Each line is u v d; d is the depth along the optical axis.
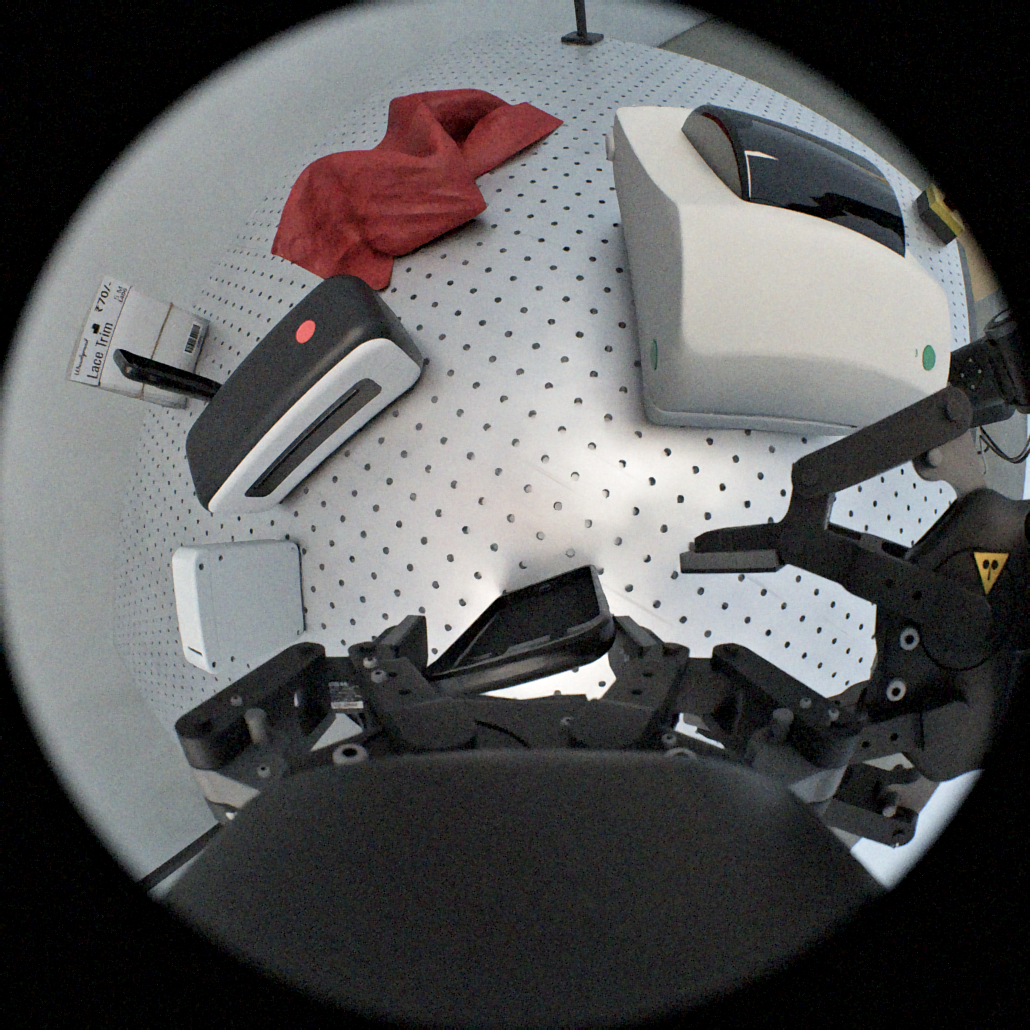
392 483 0.293
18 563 0.230
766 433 0.246
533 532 0.275
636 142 0.137
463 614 0.283
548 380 0.273
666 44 0.867
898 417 0.055
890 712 0.053
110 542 0.492
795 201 0.093
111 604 0.521
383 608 0.294
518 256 0.278
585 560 0.269
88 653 0.446
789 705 0.058
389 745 0.056
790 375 0.132
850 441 0.068
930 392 0.106
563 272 0.272
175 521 0.348
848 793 0.059
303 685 0.088
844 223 0.090
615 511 0.266
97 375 0.201
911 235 0.192
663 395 0.177
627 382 0.264
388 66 0.379
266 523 0.316
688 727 0.253
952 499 0.202
